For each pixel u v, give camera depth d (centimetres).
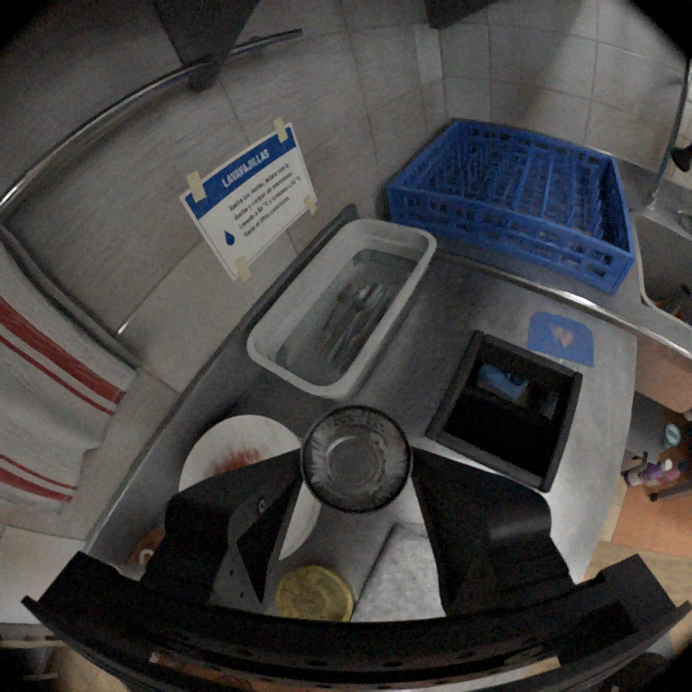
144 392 34.7
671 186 42.5
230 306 42.4
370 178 58.0
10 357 14.7
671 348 33.3
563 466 31.4
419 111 62.4
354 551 33.0
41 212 17.0
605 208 51.4
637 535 70.6
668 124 31.7
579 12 25.2
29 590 20.3
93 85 14.7
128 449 34.7
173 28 15.8
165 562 5.4
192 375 40.9
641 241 54.8
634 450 68.0
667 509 69.2
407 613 25.0
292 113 35.4
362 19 33.6
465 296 49.3
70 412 20.5
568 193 55.3
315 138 41.2
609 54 29.6
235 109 28.5
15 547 19.4
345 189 53.0
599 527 25.5
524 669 18.6
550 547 5.3
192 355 39.7
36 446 18.0
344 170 50.4
